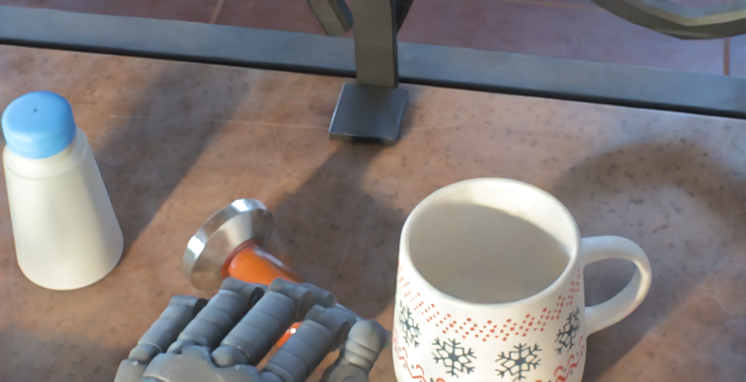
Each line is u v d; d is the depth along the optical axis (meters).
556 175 0.966
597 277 0.909
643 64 1.936
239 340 0.595
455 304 0.779
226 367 0.586
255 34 1.083
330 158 0.985
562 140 0.986
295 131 1.002
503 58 1.055
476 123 1.000
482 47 1.970
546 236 0.846
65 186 0.876
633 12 0.983
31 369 0.882
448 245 0.864
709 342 0.873
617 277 0.909
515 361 0.799
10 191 0.888
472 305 0.777
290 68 1.060
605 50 1.956
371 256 0.929
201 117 1.015
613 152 0.977
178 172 0.983
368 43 0.994
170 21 1.097
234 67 1.047
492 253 0.877
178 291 0.917
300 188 0.968
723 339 0.874
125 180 0.980
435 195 0.828
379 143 0.988
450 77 1.044
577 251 0.797
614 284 0.905
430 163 0.978
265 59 1.065
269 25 2.017
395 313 0.842
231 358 0.587
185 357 0.589
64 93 1.037
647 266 0.833
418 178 0.970
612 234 0.931
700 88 1.027
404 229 0.813
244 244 0.884
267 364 0.589
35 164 0.868
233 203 0.882
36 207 0.882
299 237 0.941
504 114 1.004
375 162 0.980
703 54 1.944
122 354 0.887
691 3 2.011
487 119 1.002
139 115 1.019
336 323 0.607
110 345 0.892
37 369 0.882
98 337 0.896
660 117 0.996
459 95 1.018
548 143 0.985
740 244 0.921
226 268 0.885
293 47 1.072
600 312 0.860
